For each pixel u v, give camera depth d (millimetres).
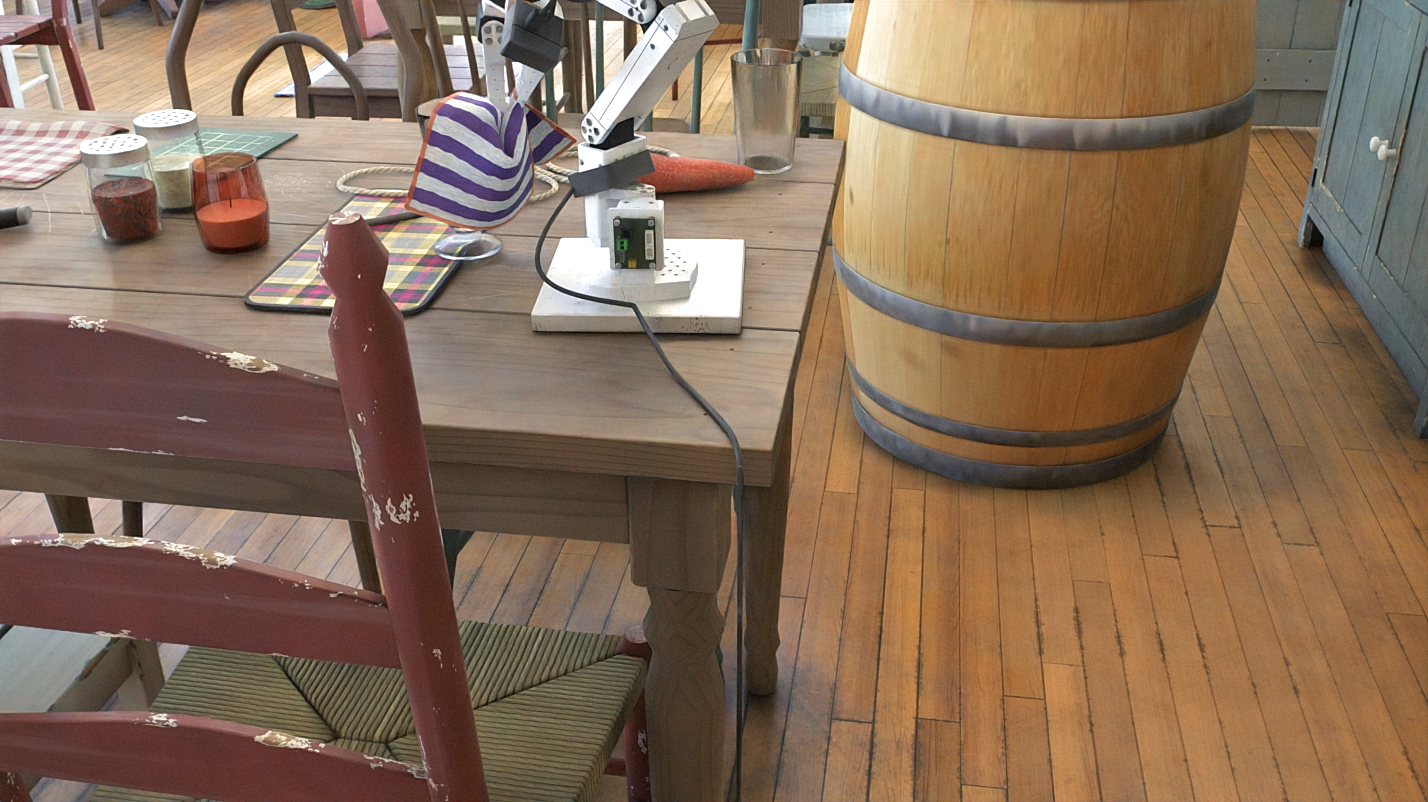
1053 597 2007
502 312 1116
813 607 1989
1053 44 1898
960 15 1939
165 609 757
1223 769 1684
